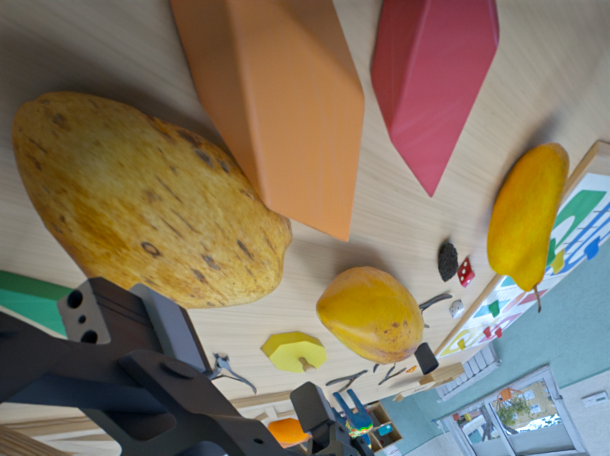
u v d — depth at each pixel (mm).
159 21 115
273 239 144
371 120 155
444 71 142
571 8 180
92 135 110
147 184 115
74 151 110
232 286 141
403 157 156
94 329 67
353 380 448
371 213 190
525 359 1668
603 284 1276
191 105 128
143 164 114
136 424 67
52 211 115
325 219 147
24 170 113
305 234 179
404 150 154
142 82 121
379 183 178
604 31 202
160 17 115
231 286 140
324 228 150
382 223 200
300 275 202
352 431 540
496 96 185
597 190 331
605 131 274
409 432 2803
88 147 110
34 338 51
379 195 184
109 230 117
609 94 243
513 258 249
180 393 62
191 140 124
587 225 399
